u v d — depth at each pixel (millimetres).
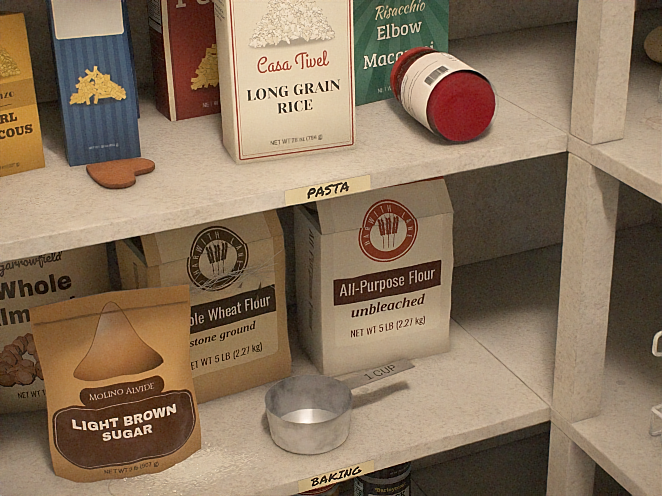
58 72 1095
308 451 1246
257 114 1114
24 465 1248
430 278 1378
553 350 1430
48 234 1002
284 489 1214
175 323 1187
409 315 1388
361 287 1348
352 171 1108
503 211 1634
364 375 1305
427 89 1144
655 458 1231
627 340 1446
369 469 1249
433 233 1353
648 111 1235
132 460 1211
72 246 1015
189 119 1249
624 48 1121
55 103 1306
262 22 1079
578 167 1179
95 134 1130
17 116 1103
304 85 1116
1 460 1257
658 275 1597
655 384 1357
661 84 1245
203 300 1290
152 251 1247
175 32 1207
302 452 1248
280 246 1313
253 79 1099
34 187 1093
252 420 1312
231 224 1285
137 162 1120
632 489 1204
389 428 1292
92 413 1179
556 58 1408
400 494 1567
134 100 1129
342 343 1373
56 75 1105
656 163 1107
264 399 1267
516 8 1515
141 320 1176
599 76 1122
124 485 1213
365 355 1391
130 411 1190
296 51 1100
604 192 1181
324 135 1144
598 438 1265
